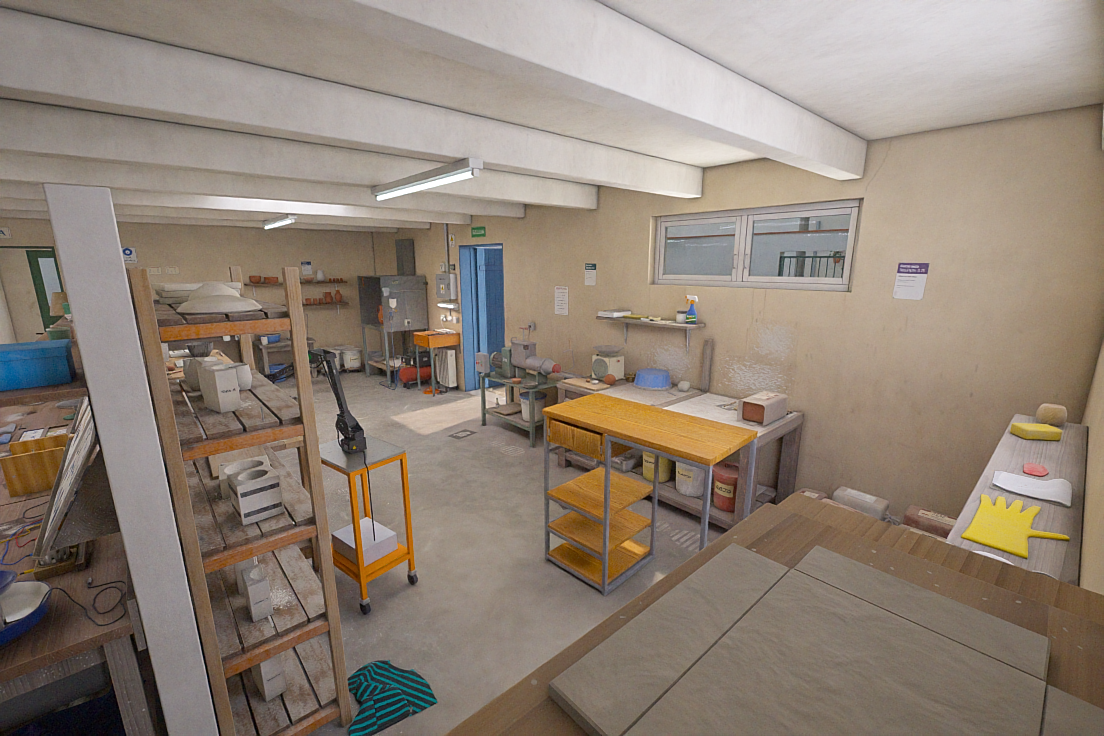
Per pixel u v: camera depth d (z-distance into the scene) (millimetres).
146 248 6525
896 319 2872
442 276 6657
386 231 7595
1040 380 2445
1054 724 173
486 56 1177
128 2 1305
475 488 3917
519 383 4886
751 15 1395
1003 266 2485
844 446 3197
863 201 2974
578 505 2679
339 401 2537
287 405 1752
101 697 1684
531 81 1340
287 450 4728
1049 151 2301
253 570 1811
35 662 1242
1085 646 217
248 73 1705
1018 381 2508
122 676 1385
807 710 180
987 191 2487
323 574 1736
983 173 2488
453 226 6449
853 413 3126
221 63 1650
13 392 1178
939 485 2834
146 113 1598
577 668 199
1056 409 1715
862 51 1632
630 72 1441
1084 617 255
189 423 1556
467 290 6608
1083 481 1295
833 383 3190
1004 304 2504
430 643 2316
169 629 1426
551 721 183
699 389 3970
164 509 1370
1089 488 1155
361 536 2657
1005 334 2518
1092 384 2197
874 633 217
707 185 3647
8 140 2061
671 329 4088
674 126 1788
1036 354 2441
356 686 2033
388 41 1551
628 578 2790
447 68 1770
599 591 2681
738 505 3040
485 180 3657
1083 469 1370
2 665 1217
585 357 4925
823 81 1905
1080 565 950
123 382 1264
